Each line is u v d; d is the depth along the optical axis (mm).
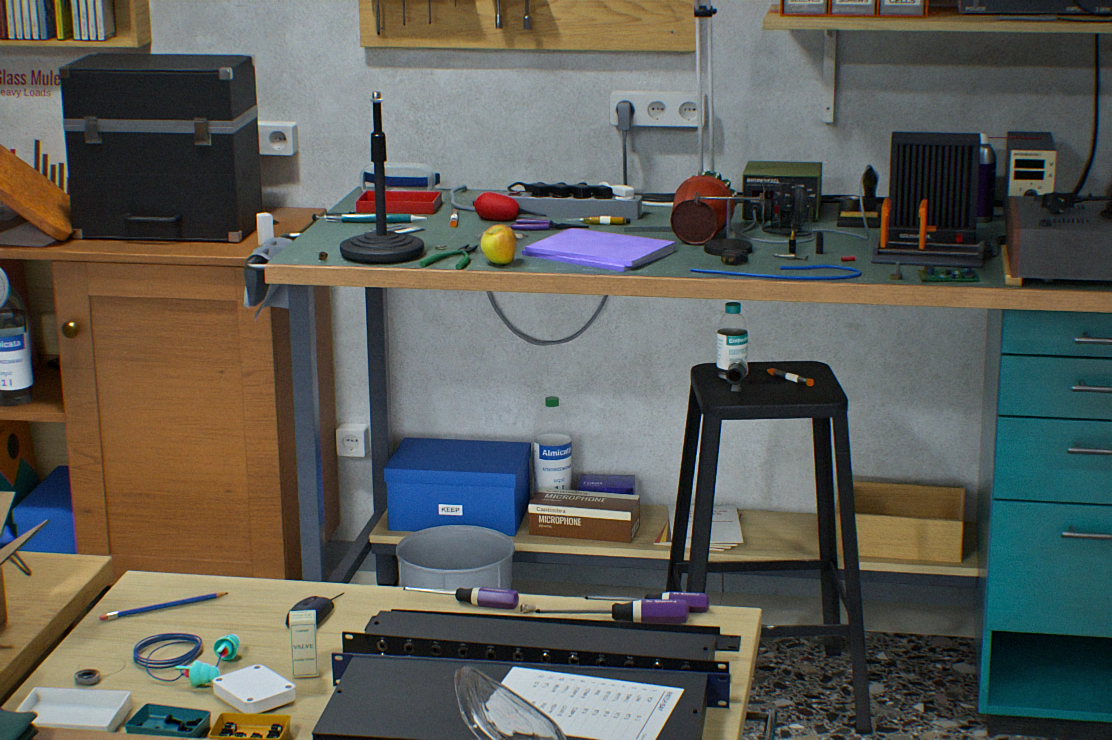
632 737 2328
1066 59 4193
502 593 2763
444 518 4450
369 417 4695
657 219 4184
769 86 4313
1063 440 3744
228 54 4495
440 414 4663
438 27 4366
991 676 4064
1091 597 3824
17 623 2696
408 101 4457
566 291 3790
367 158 4511
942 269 3762
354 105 4480
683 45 4288
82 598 2809
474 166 4475
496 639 2582
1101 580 3811
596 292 3780
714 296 3744
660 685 2454
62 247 4233
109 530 4398
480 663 2517
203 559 4377
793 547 4359
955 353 4416
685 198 3948
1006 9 4012
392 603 2792
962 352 4413
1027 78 4218
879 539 4292
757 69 4307
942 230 3949
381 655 2536
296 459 4031
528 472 4586
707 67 4324
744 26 4285
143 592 2837
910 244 3900
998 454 3772
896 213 3977
